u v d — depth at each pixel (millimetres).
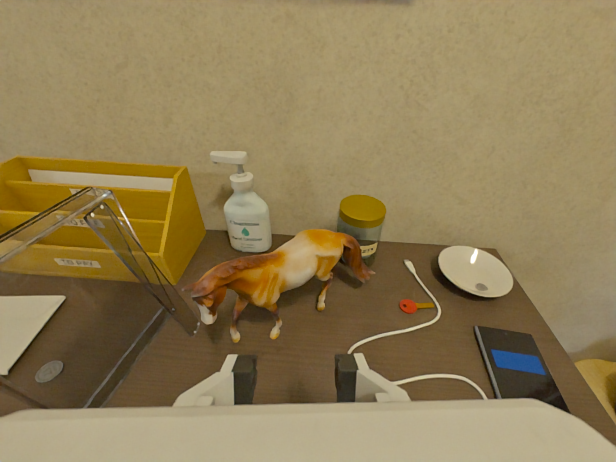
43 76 353
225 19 306
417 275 432
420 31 305
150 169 402
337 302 385
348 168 419
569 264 531
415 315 374
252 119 377
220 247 460
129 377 295
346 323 359
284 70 336
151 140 404
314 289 400
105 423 82
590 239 488
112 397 279
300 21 304
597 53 310
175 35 318
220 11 301
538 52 312
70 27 317
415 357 328
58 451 73
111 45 327
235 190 385
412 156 401
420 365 321
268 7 297
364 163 412
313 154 406
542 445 80
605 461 75
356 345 333
